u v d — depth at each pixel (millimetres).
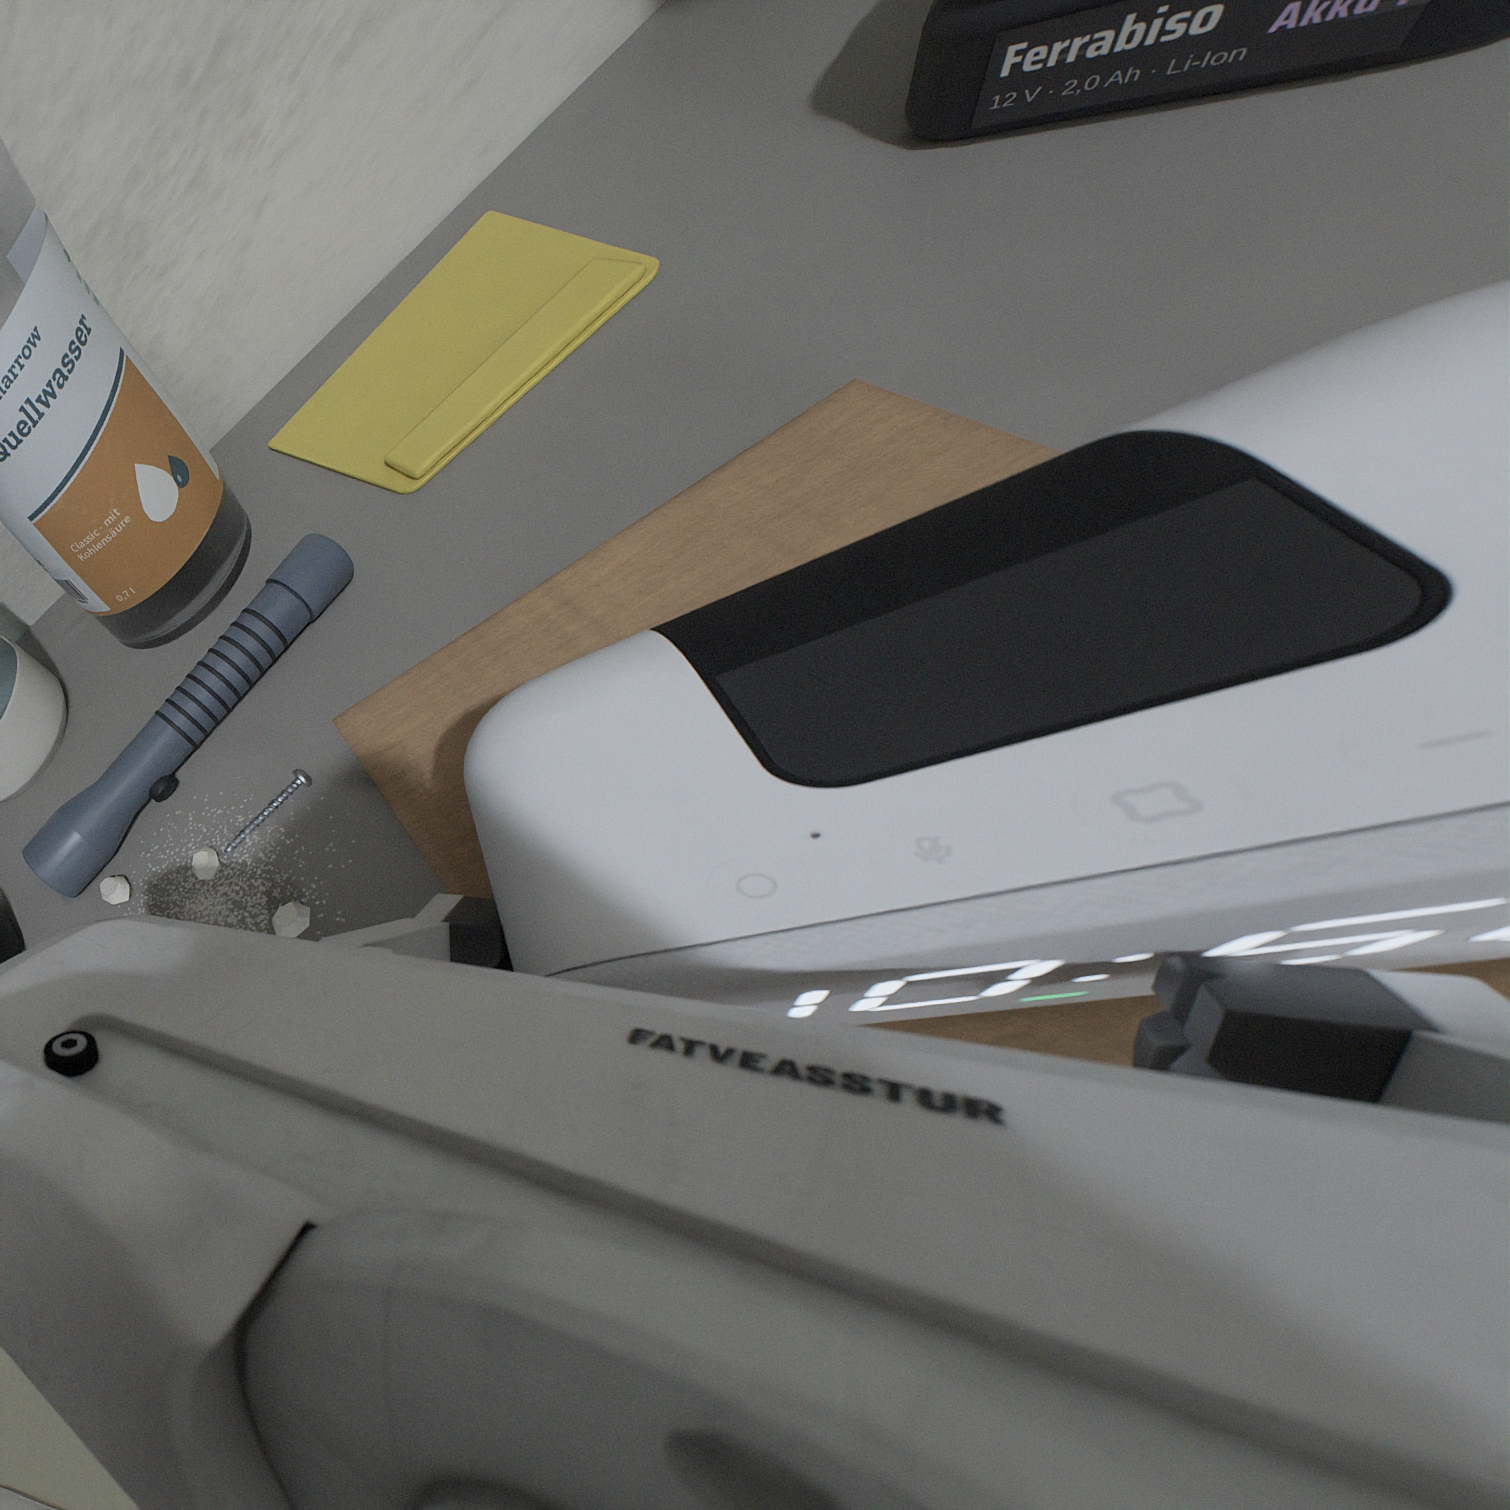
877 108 156
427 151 231
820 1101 55
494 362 202
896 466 130
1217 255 112
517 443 195
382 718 192
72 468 211
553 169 217
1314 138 109
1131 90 122
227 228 242
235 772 231
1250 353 107
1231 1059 64
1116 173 124
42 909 284
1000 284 131
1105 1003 95
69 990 109
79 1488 186
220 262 250
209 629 265
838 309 148
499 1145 59
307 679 222
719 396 160
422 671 188
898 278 143
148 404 211
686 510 153
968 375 130
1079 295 122
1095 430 116
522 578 180
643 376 175
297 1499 60
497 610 182
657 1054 64
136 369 207
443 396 217
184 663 270
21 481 215
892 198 148
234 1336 59
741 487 147
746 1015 67
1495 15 97
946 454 125
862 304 146
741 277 165
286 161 229
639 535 159
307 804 206
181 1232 53
